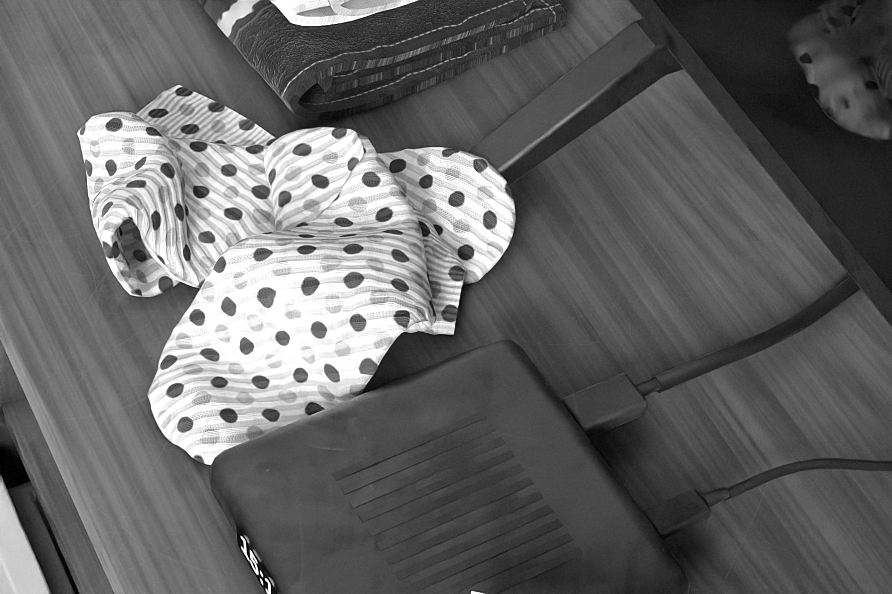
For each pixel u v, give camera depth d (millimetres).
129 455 692
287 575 637
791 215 776
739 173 789
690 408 714
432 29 814
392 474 662
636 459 699
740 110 716
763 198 781
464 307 740
